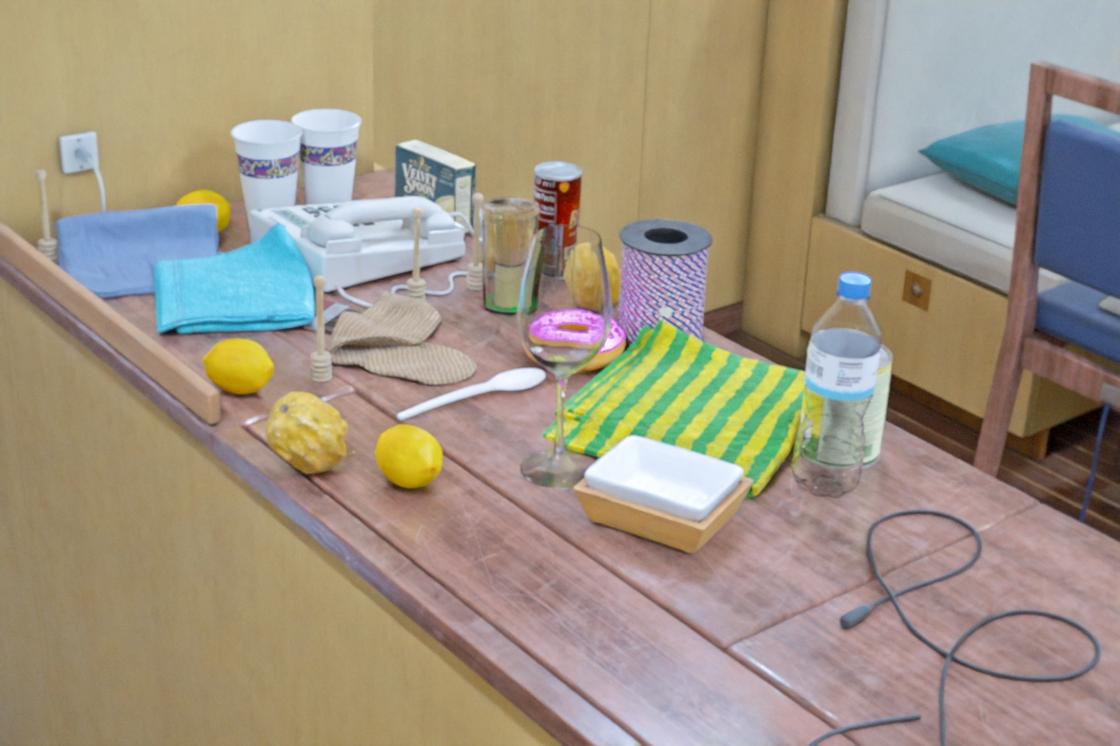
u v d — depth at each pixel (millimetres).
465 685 1413
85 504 2015
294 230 1981
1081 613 1432
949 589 1457
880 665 1358
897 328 3577
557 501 1562
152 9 2028
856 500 1582
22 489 2182
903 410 3634
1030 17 3704
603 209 3565
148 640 1963
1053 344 3087
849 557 1495
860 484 1608
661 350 1796
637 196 3611
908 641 1388
